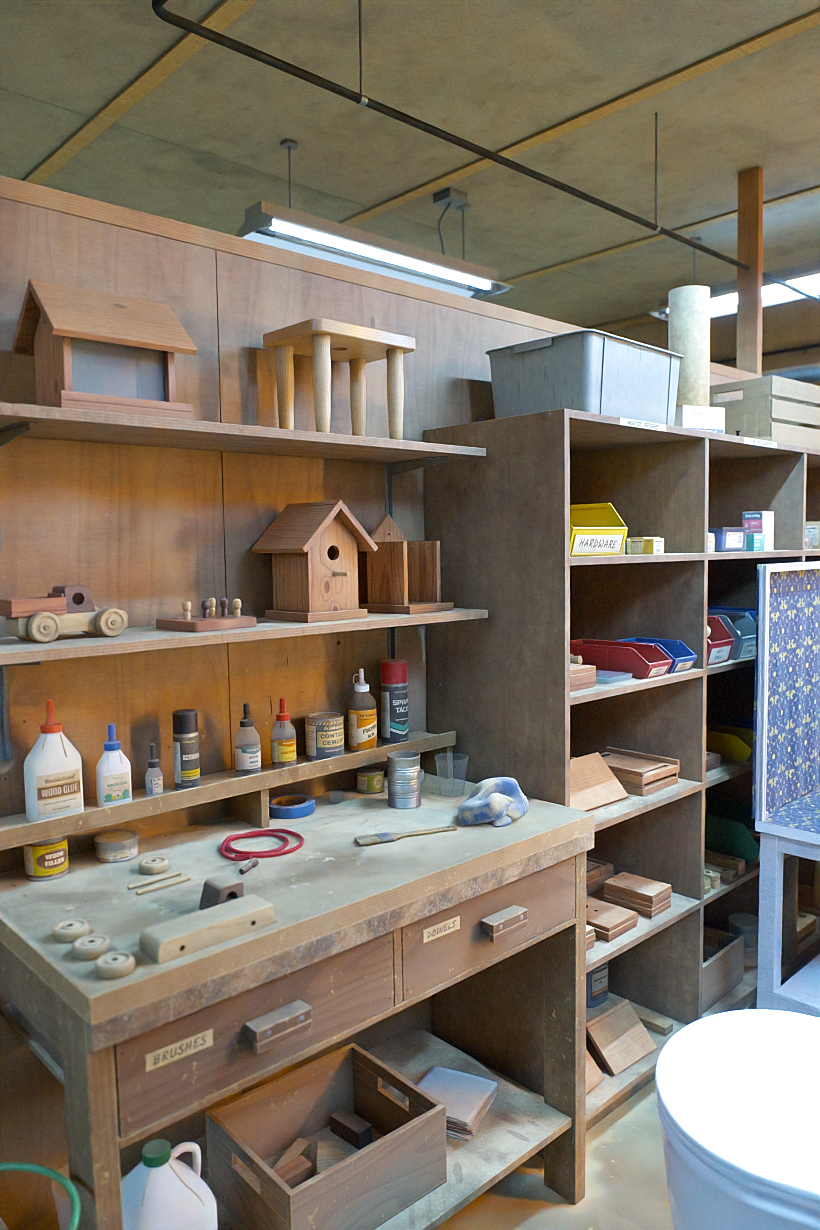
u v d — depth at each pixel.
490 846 1.662
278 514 1.927
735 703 2.933
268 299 1.883
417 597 2.075
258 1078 1.323
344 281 2.024
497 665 2.072
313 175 3.410
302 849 1.661
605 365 2.069
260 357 1.877
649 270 4.663
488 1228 1.852
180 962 1.210
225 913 1.295
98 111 2.876
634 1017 2.362
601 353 2.053
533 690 1.996
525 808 1.824
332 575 1.799
